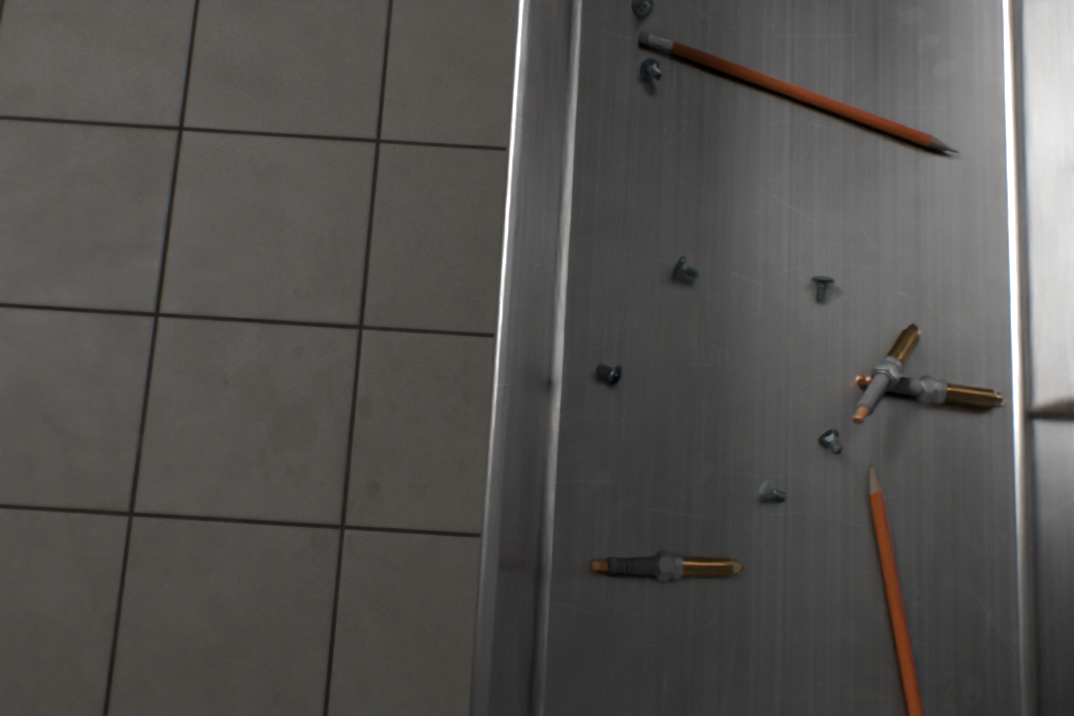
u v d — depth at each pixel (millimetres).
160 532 1458
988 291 837
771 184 851
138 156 1558
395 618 1441
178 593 1443
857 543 799
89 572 1446
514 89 657
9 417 1484
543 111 729
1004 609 791
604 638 783
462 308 1523
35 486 1467
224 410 1490
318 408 1493
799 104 864
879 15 880
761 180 851
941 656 784
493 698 603
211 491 1469
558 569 792
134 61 1586
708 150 855
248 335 1511
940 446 813
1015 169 854
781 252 840
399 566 1454
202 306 1518
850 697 778
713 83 866
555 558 793
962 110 865
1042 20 844
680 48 863
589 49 870
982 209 849
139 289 1521
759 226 844
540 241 737
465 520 1467
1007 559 798
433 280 1530
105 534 1456
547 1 730
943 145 853
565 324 827
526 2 667
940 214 848
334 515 1466
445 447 1486
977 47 876
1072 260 781
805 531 800
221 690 1421
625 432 812
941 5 882
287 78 1584
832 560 796
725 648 783
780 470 808
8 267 1524
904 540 800
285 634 1435
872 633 787
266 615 1439
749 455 810
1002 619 790
